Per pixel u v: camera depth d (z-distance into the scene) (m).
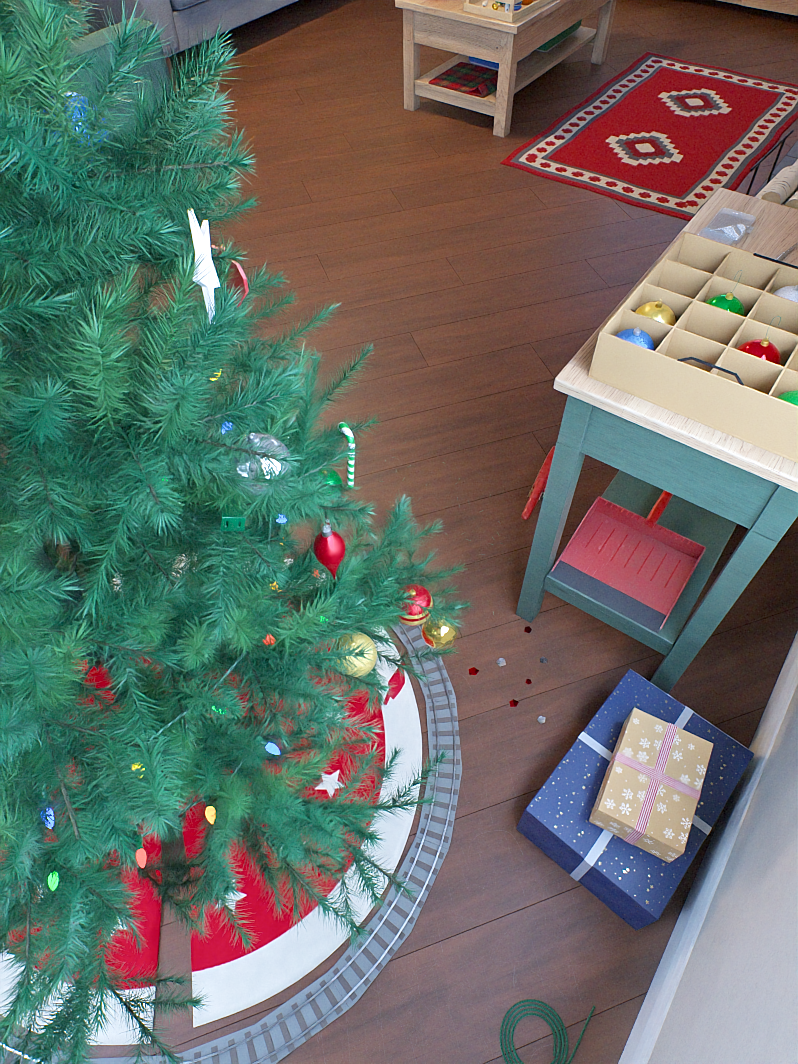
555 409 2.028
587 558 1.460
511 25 2.725
